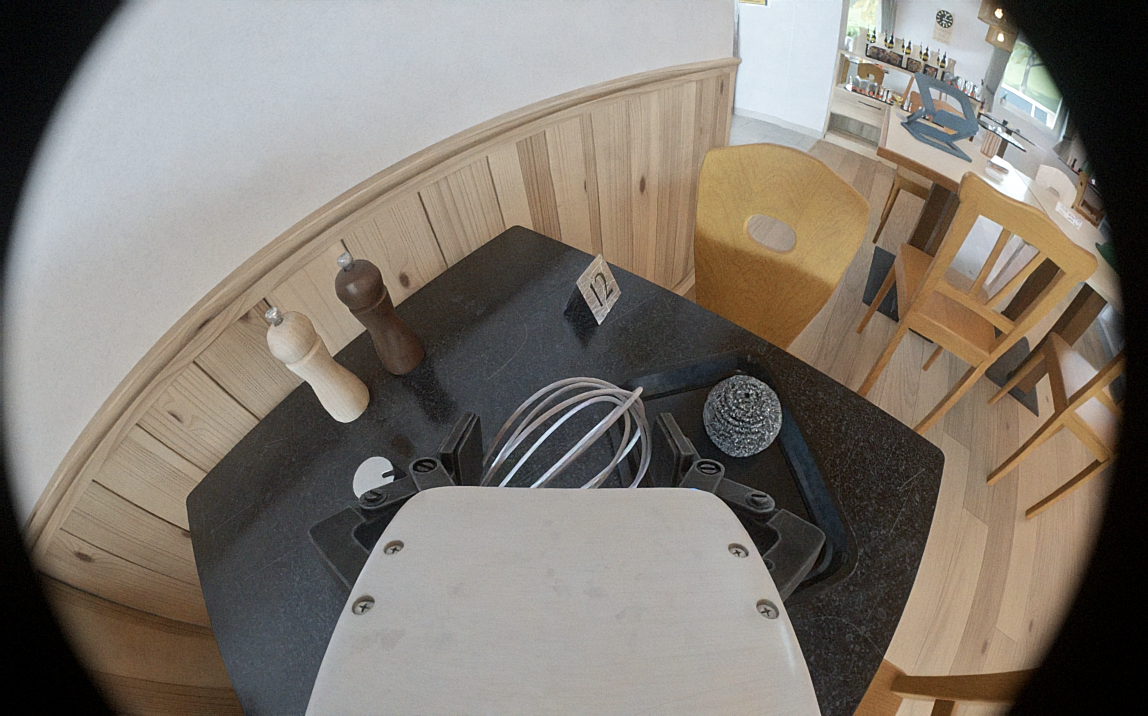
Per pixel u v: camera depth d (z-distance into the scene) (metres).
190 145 0.235
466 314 0.473
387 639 0.051
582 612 0.058
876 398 1.062
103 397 0.242
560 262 0.515
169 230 0.259
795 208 0.512
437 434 0.365
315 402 0.415
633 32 0.604
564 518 0.087
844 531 0.225
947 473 0.820
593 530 0.082
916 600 0.628
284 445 0.378
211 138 0.251
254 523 0.314
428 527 0.083
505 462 0.337
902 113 1.098
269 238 0.368
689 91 0.830
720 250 0.659
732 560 0.071
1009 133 1.918
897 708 0.261
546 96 0.566
